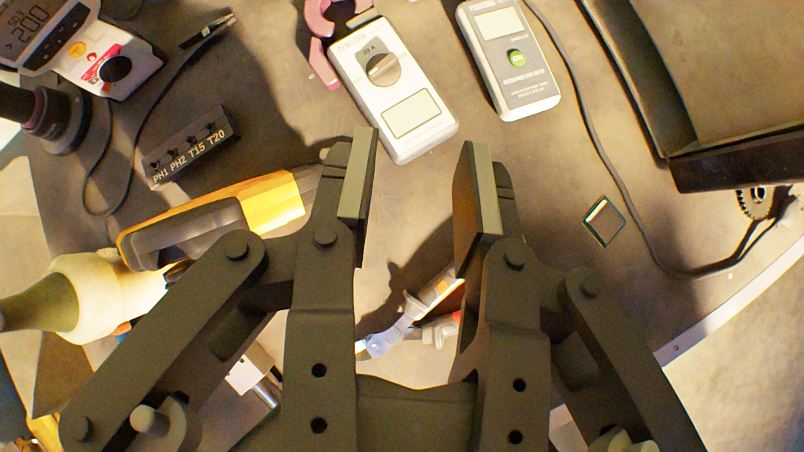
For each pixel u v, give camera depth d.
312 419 0.052
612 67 0.331
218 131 0.327
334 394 0.055
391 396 0.062
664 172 0.328
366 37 0.309
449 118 0.306
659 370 0.065
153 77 0.352
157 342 0.060
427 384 0.338
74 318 0.185
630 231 0.330
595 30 0.331
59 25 0.209
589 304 0.075
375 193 0.341
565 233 0.333
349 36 0.310
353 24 0.314
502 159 0.336
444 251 0.338
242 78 0.347
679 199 0.327
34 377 0.523
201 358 0.067
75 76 0.266
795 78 0.149
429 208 0.338
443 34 0.338
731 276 0.323
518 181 0.335
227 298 0.068
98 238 0.354
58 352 0.613
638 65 0.314
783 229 0.319
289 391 0.054
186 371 0.064
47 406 0.521
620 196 0.330
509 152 0.335
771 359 1.165
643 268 0.329
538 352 0.062
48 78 0.360
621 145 0.330
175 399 0.062
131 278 0.240
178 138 0.329
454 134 0.338
